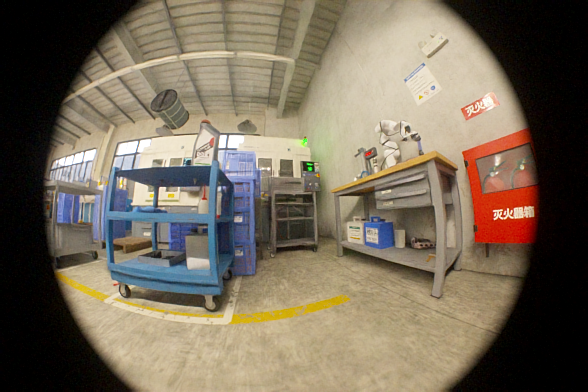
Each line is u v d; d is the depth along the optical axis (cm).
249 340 38.9
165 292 59.9
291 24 181.0
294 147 272.5
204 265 65.5
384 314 46.1
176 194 197.4
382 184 92.2
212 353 29.1
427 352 18.4
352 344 34.1
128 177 58.6
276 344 37.8
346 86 192.3
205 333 38.2
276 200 243.1
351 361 26.6
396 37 77.2
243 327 46.3
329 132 266.4
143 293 50.4
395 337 31.0
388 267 97.3
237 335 40.9
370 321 44.3
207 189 252.0
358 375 20.7
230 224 102.2
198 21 132.0
